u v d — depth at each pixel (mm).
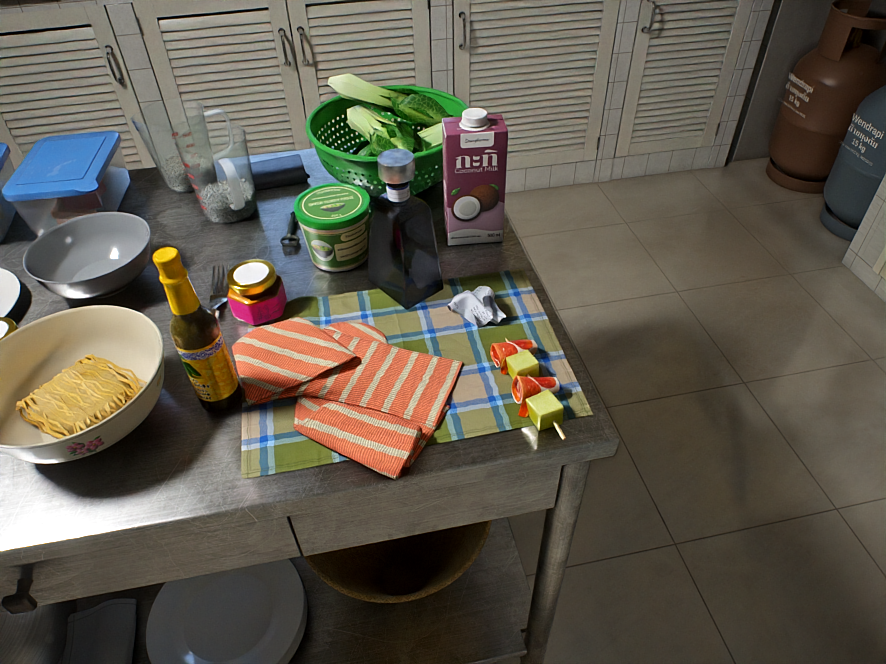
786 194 2427
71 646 1026
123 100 1959
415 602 1078
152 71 1920
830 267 2096
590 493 1498
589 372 1780
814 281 2046
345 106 1009
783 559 1367
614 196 2442
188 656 981
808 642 1241
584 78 2219
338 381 681
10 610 598
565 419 646
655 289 2034
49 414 605
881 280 1965
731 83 2341
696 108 2387
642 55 2199
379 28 1972
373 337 735
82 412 602
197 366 610
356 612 1068
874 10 2285
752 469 1535
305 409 658
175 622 1018
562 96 2246
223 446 632
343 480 600
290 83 2027
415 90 1016
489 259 845
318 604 1079
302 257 858
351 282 816
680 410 1673
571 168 2458
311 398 669
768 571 1348
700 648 1239
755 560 1367
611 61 2194
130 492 595
